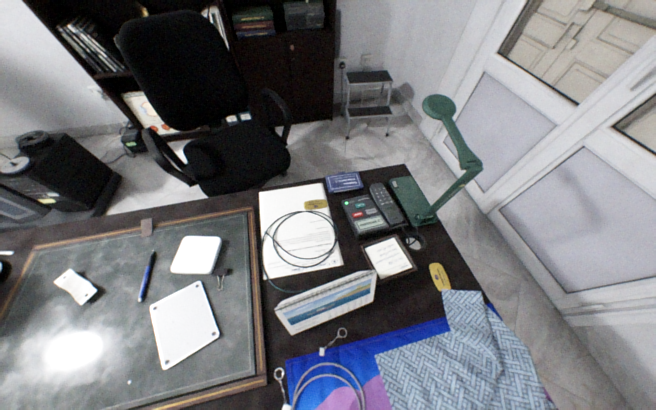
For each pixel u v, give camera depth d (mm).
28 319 516
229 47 1538
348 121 1850
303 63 1631
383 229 618
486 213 1500
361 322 521
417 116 2045
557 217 1112
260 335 496
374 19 1768
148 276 565
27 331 502
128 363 467
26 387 446
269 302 547
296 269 591
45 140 1288
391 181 741
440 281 568
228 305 529
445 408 429
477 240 1428
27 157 1256
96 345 486
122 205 1603
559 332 1137
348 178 749
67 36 1277
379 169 793
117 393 440
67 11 1347
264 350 480
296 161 1839
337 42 1699
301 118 2023
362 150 1907
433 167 1789
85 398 436
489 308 534
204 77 1075
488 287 1264
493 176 1417
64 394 440
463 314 525
